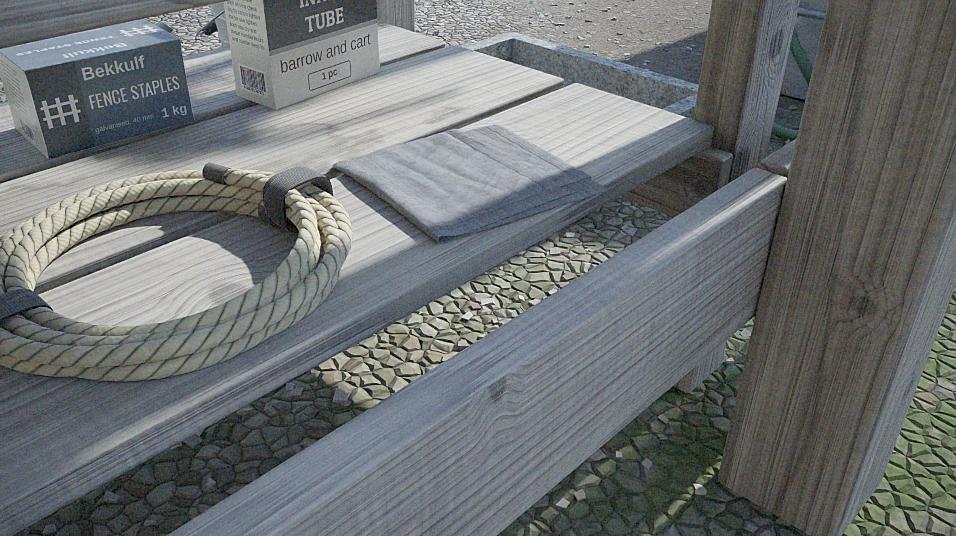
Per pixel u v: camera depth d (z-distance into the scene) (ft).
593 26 6.420
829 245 1.955
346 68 2.562
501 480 1.522
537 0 7.018
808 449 2.220
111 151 2.156
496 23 6.429
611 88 4.866
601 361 1.638
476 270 1.781
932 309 2.010
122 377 1.372
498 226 1.853
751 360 2.237
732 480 2.450
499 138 2.239
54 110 2.071
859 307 1.963
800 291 2.055
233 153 2.155
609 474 2.520
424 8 6.756
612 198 2.087
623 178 2.089
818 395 2.134
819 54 1.805
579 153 2.183
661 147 2.221
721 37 2.251
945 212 1.751
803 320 2.080
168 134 2.251
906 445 2.635
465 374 1.392
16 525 1.199
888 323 1.928
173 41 2.197
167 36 2.220
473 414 1.365
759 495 2.400
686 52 5.916
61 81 2.055
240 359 1.449
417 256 1.742
